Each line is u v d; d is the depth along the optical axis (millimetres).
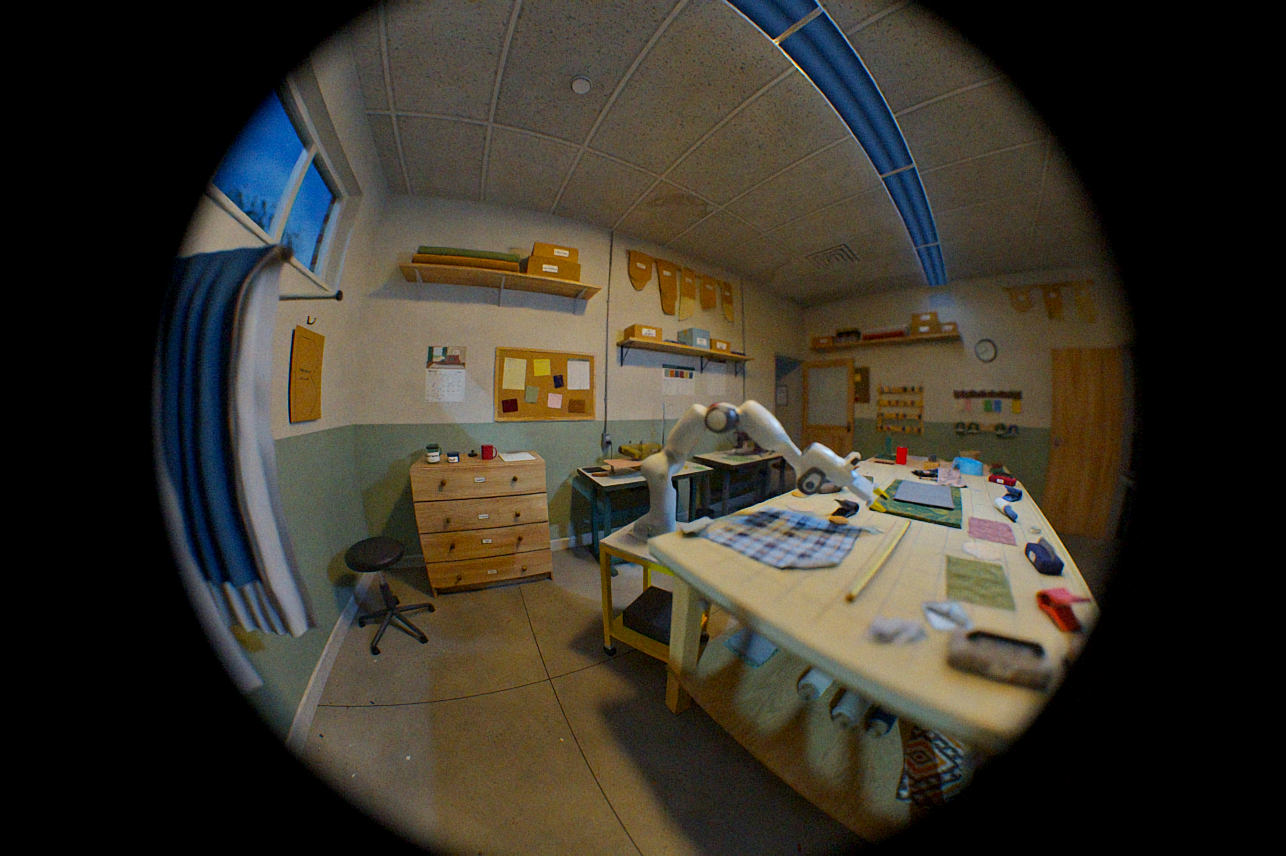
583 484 2399
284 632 282
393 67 471
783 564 658
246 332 265
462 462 1580
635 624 1120
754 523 944
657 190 1831
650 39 642
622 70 817
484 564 1537
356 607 1004
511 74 751
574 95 952
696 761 577
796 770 363
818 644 366
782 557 695
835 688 618
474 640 1104
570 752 599
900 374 3022
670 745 654
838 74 616
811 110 920
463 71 653
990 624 242
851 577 547
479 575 1514
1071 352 1050
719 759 576
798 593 527
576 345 2322
